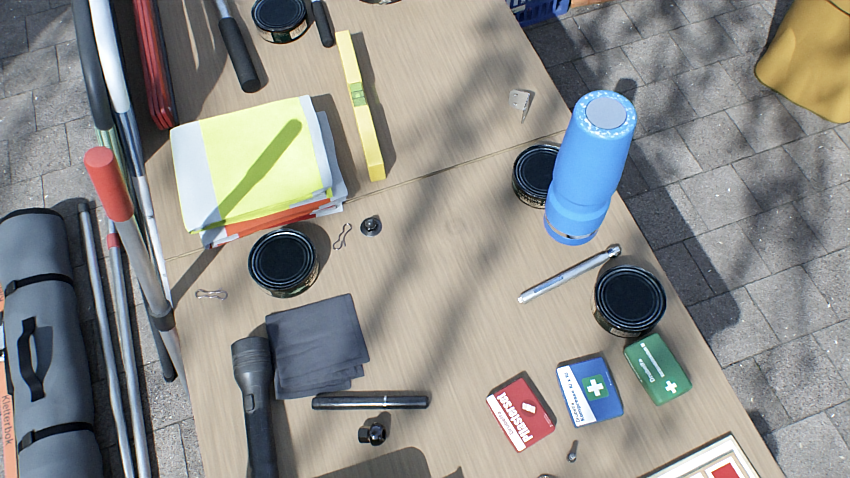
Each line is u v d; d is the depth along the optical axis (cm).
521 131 95.3
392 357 80.2
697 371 78.5
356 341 81.0
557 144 94.1
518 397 76.0
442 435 75.8
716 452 73.4
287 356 79.7
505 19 105.5
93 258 170.1
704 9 208.5
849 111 181.7
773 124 187.3
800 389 152.6
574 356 79.7
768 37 202.4
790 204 175.2
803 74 181.0
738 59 198.7
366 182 91.9
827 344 157.3
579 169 69.0
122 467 145.7
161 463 148.5
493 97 98.3
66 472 136.2
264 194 85.4
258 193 85.5
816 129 186.1
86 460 139.9
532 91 98.6
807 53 176.4
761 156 182.4
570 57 200.7
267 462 72.2
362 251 87.0
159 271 119.0
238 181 86.6
